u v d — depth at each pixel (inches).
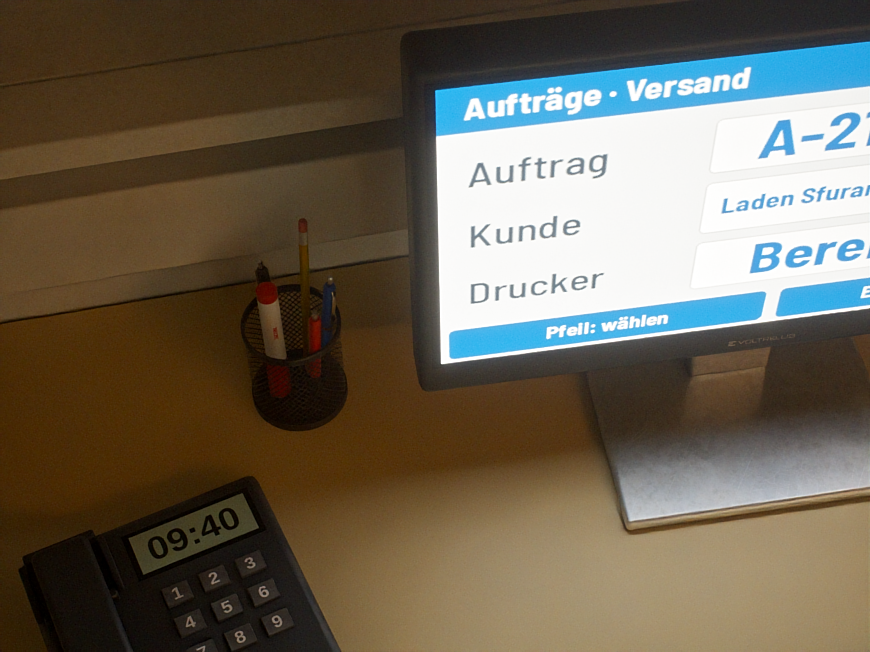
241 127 47.18
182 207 50.37
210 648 46.20
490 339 46.77
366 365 54.31
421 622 48.09
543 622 48.03
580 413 52.91
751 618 48.00
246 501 49.50
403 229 53.34
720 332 48.32
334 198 51.47
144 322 55.66
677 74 39.55
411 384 53.77
